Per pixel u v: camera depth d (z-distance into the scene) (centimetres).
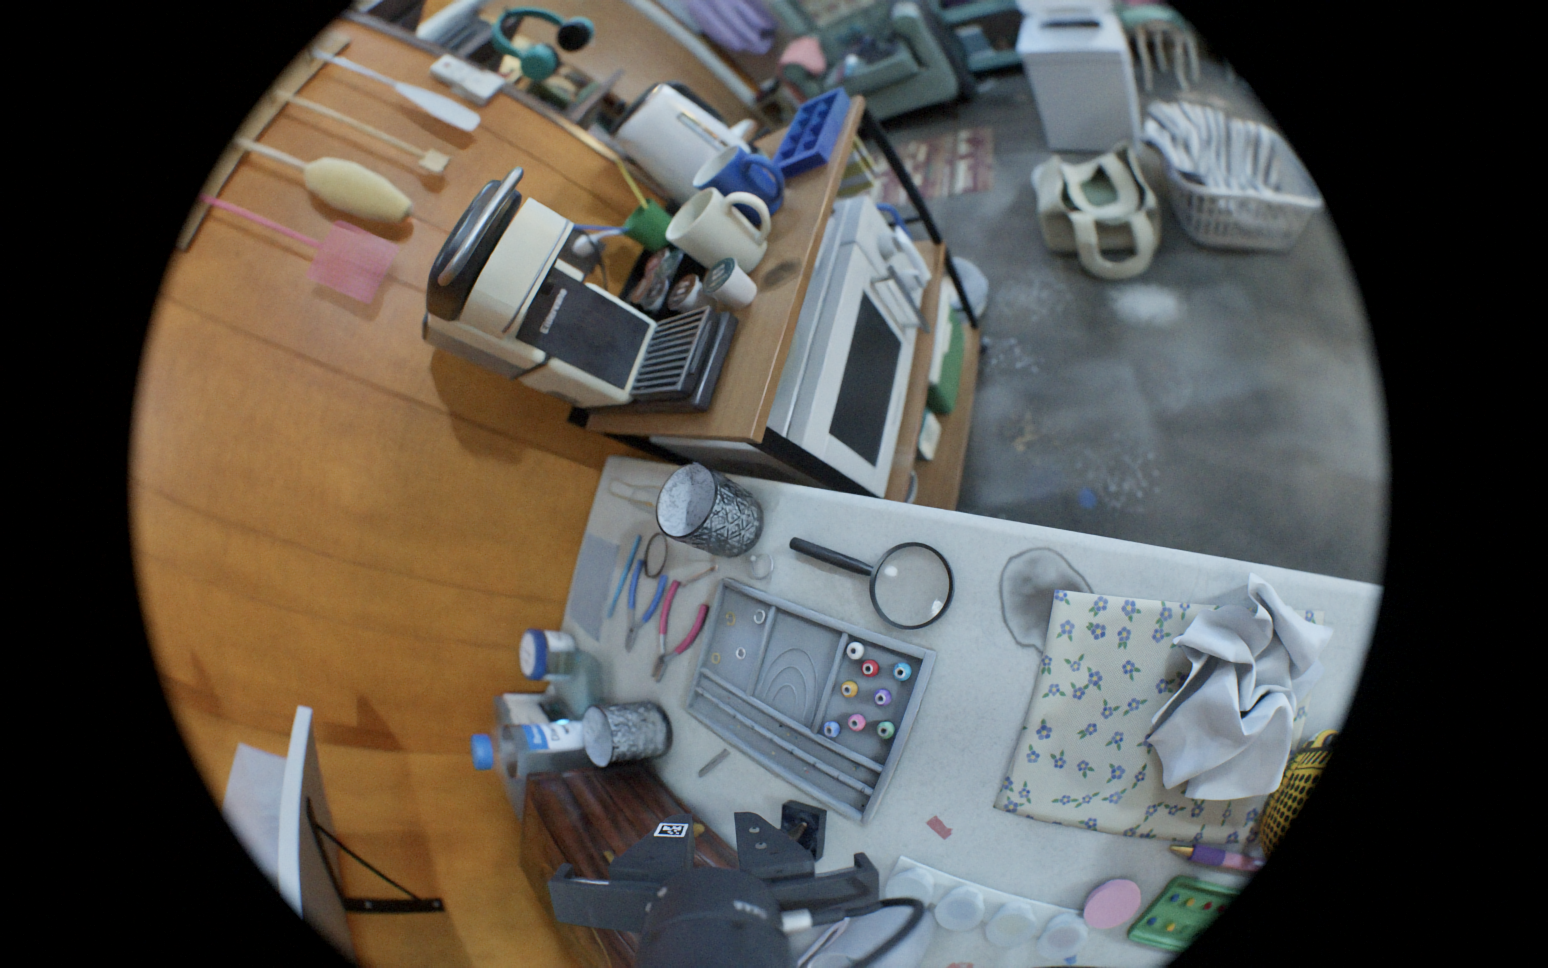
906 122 147.4
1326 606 6.6
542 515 59.9
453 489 48.6
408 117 28.0
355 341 34.2
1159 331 66.1
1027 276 95.2
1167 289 64.3
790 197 43.5
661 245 54.9
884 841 22.1
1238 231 41.1
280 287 23.1
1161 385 64.9
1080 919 10.0
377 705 38.4
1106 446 73.3
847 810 24.0
